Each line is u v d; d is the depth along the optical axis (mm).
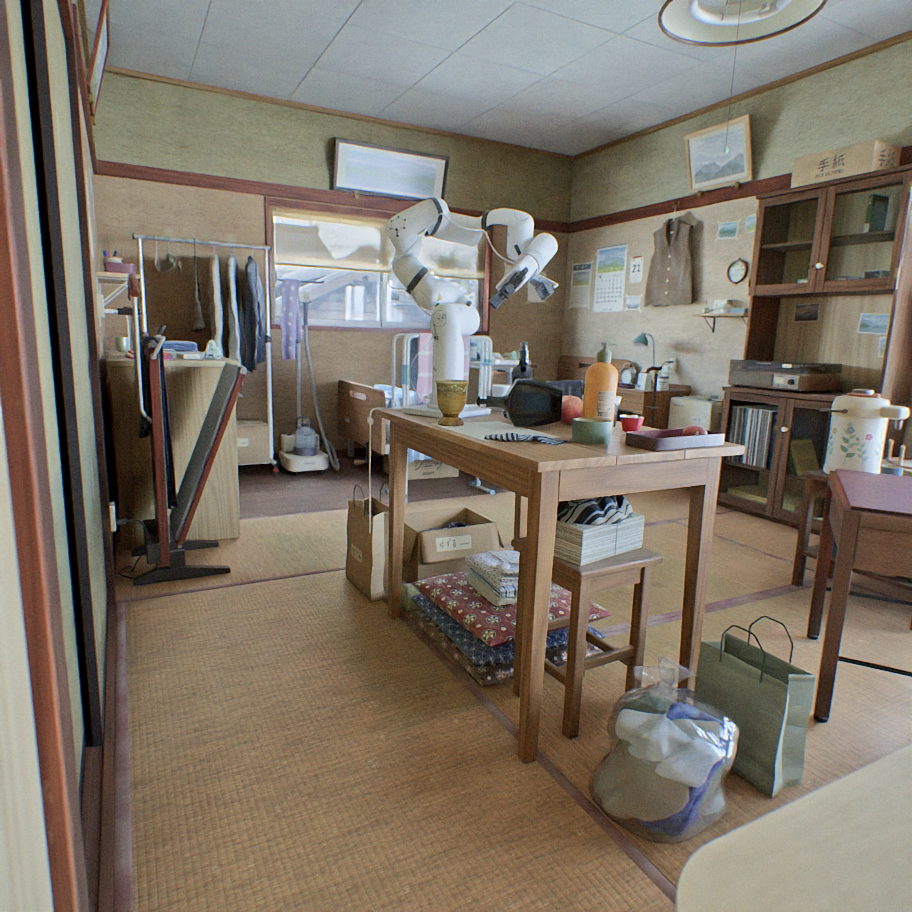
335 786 1330
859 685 1788
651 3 2832
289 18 3066
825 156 3127
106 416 3066
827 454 2423
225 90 3972
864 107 3221
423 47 3334
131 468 2638
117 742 1446
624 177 4748
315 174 4334
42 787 535
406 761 1413
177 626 2017
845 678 1824
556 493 1315
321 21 3086
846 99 3297
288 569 2527
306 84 3879
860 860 524
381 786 1334
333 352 4613
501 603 1827
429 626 1978
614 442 1500
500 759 1429
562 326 5503
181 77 3829
